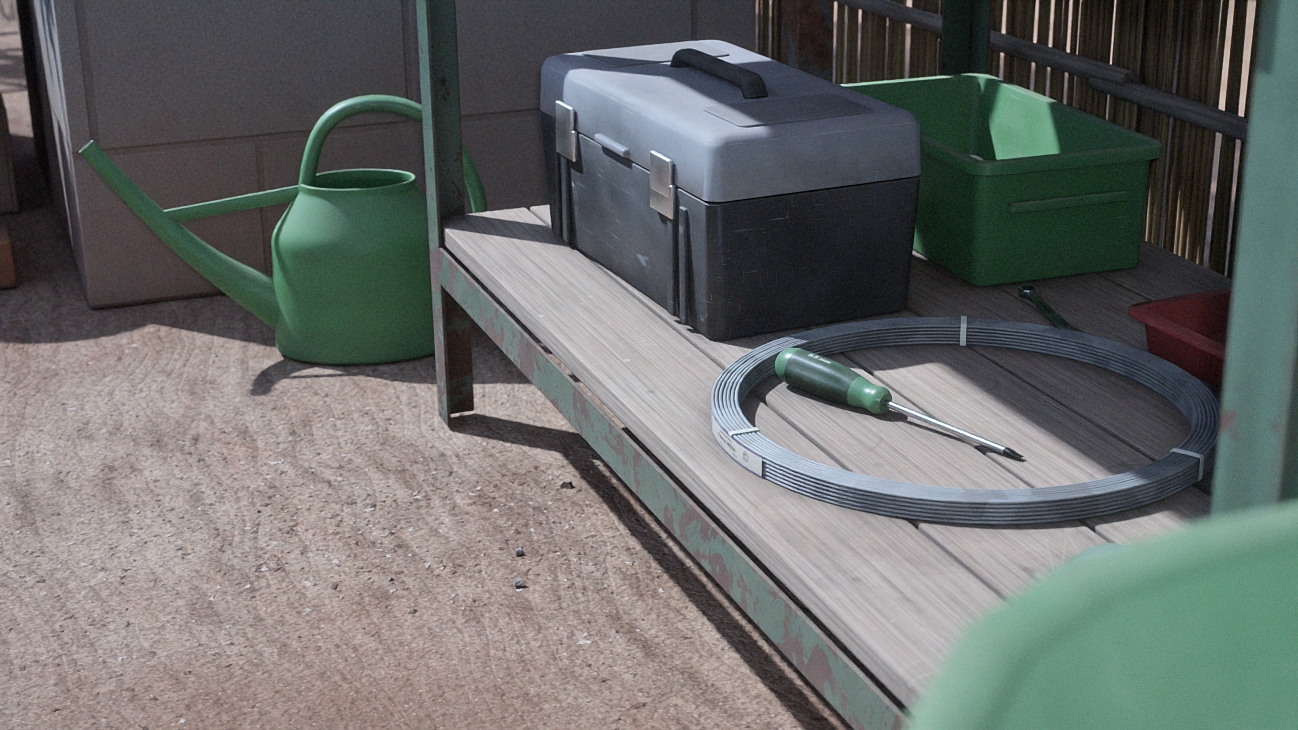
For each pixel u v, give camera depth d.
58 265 2.631
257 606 1.673
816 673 1.198
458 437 2.031
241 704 1.514
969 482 1.346
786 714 1.489
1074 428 1.437
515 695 1.524
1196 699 0.434
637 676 1.549
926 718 0.375
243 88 2.415
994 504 1.275
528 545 1.780
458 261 2.029
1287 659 0.447
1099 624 0.421
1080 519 1.292
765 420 1.460
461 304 1.920
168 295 2.466
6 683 1.550
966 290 1.752
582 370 1.590
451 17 1.942
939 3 2.376
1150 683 0.427
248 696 1.526
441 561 1.749
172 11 2.355
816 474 1.319
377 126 2.493
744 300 1.622
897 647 1.123
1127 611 0.429
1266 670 0.444
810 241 1.628
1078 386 1.519
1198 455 1.337
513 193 2.589
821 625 1.625
